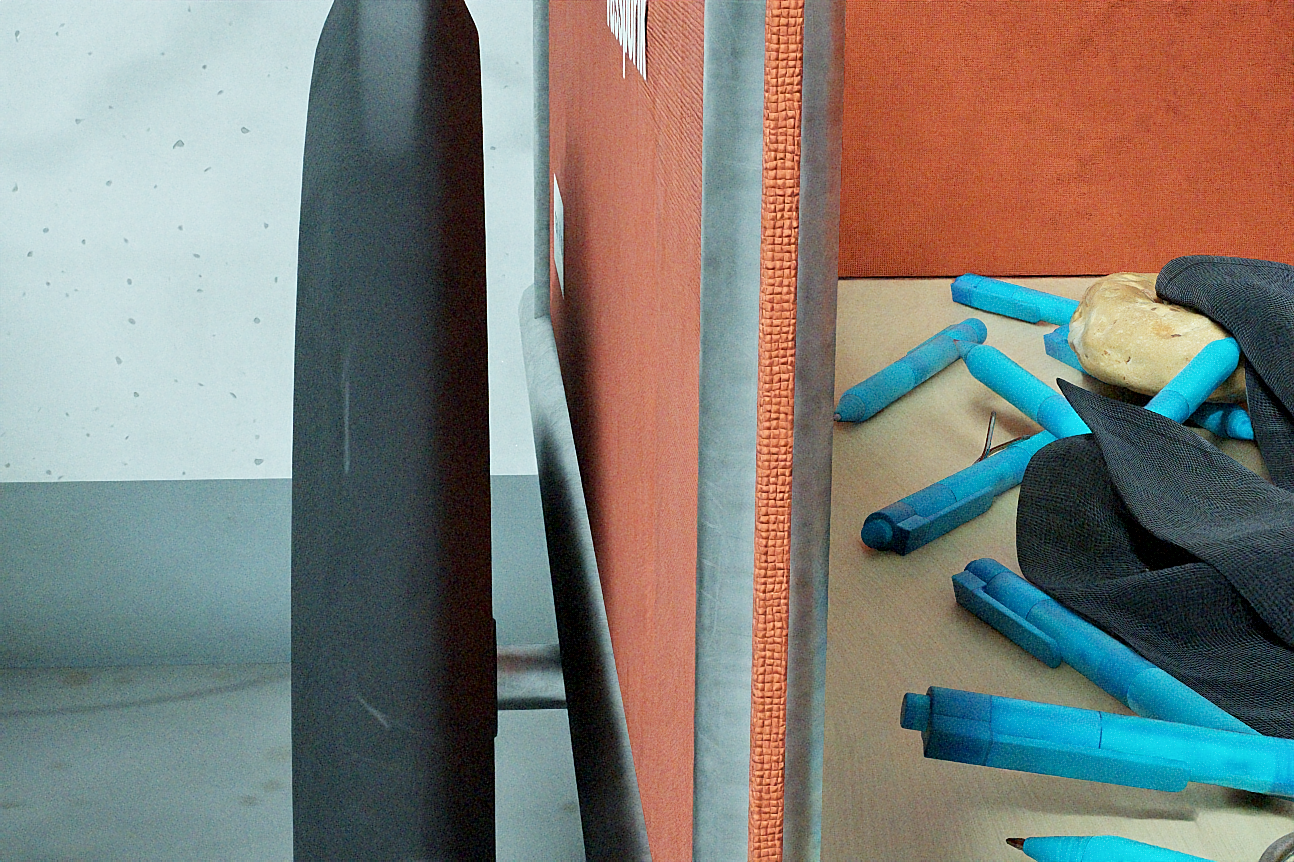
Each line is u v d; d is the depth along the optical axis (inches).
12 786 41.28
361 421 17.69
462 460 18.10
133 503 46.18
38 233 44.63
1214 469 24.48
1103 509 23.26
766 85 9.86
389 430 17.67
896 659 20.57
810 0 9.86
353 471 17.59
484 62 44.44
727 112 10.04
